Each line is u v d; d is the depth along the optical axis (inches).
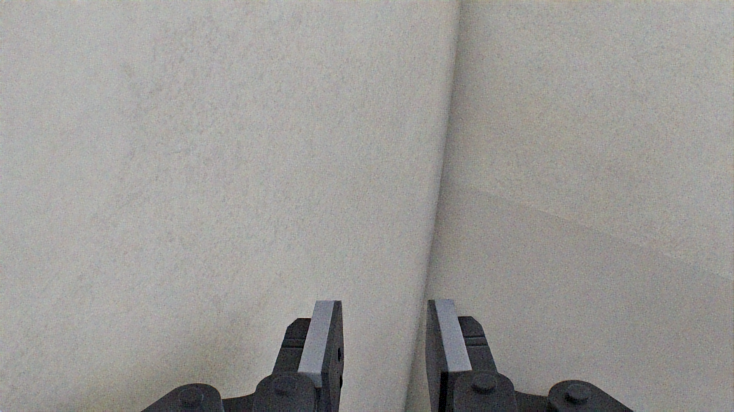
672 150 15.60
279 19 8.19
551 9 15.22
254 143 8.85
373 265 17.19
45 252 5.31
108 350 6.83
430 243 23.90
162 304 7.82
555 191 19.19
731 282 16.74
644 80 14.84
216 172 8.13
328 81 10.47
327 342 4.41
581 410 3.21
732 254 16.15
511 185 20.10
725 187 15.05
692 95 14.11
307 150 10.66
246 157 8.77
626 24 14.11
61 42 4.60
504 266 22.66
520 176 19.65
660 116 15.20
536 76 16.94
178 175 7.29
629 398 23.21
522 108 17.95
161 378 8.29
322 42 9.71
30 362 5.38
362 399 22.19
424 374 30.66
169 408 3.34
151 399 8.14
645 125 15.71
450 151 20.67
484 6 16.38
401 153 16.11
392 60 13.09
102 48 5.18
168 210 7.32
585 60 15.63
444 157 20.99
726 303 17.34
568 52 15.80
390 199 16.57
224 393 10.57
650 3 13.24
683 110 14.59
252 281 10.31
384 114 13.81
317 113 10.52
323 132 11.03
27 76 4.34
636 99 15.38
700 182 15.56
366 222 15.25
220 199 8.47
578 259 20.36
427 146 18.44
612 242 19.03
